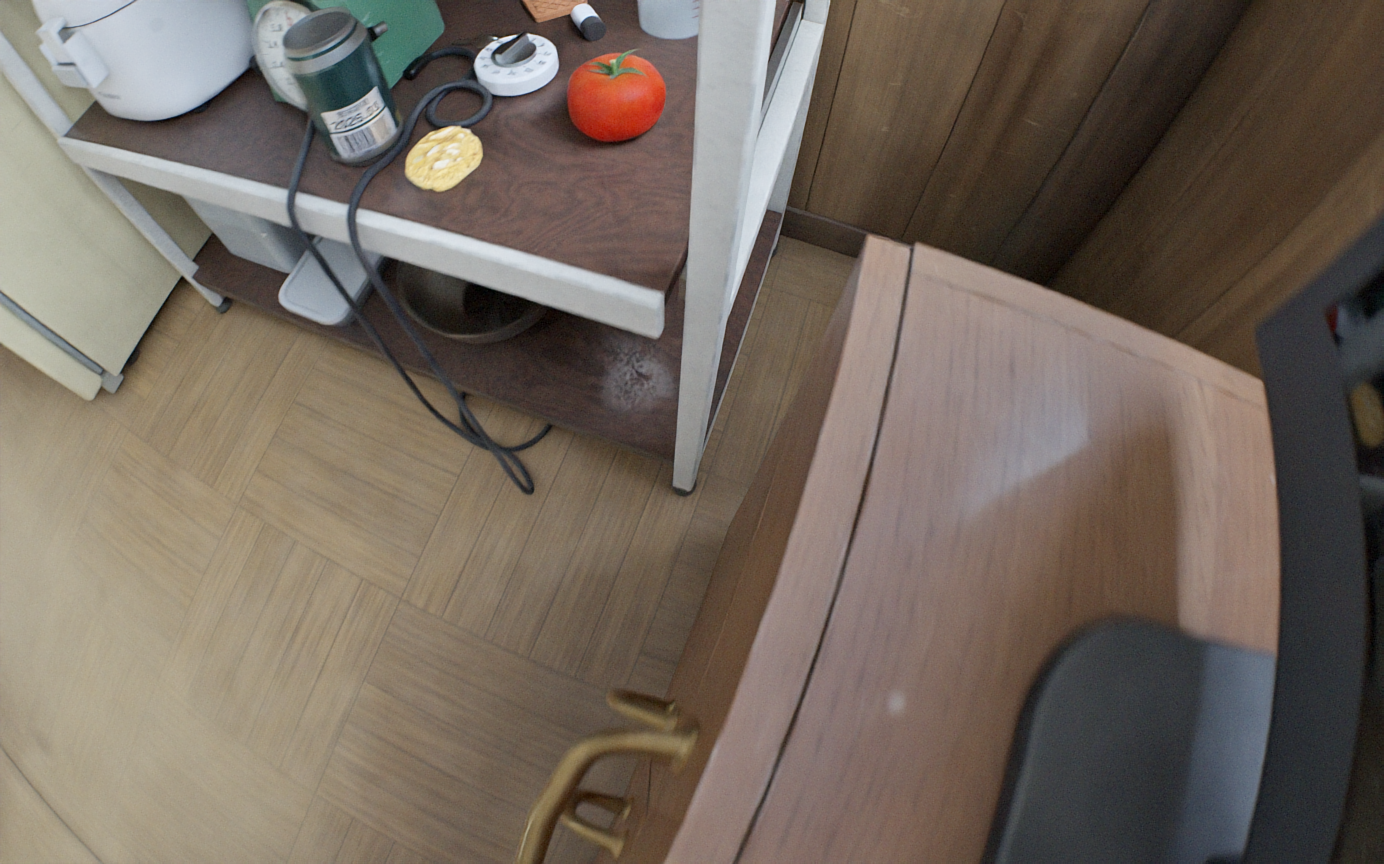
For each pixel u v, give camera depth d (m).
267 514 0.832
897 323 0.224
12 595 0.751
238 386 0.936
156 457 0.880
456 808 0.639
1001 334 0.216
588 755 0.212
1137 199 0.604
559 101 0.507
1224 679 0.134
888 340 0.220
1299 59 0.297
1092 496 0.184
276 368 0.949
